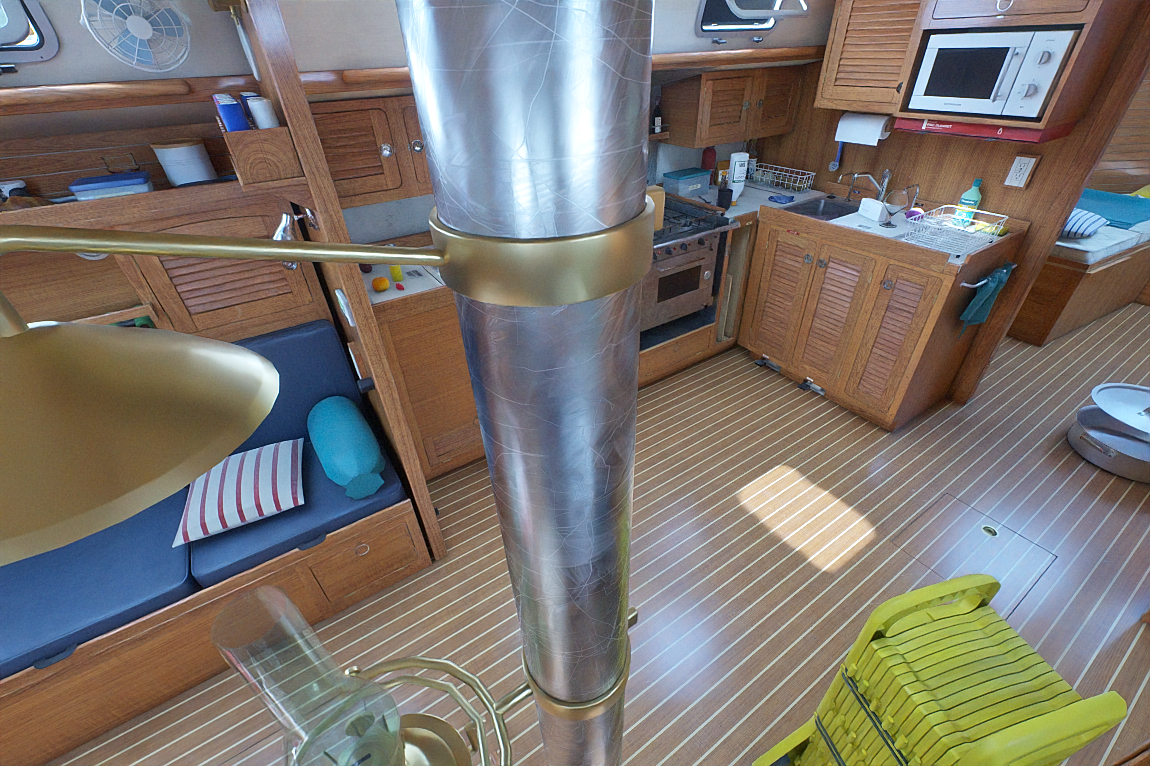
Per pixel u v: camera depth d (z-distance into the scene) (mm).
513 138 133
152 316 1508
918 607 923
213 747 1430
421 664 369
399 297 1741
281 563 1532
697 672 1561
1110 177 3626
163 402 122
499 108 130
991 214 2100
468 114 133
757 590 1786
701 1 1920
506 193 142
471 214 150
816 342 2580
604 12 123
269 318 1719
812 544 1940
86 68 1165
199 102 1342
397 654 1635
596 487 219
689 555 1915
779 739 1406
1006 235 2182
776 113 2764
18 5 982
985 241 2059
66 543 104
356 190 1770
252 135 1030
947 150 2310
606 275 159
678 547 1947
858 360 2412
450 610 1757
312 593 1655
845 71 2291
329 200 1143
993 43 1790
